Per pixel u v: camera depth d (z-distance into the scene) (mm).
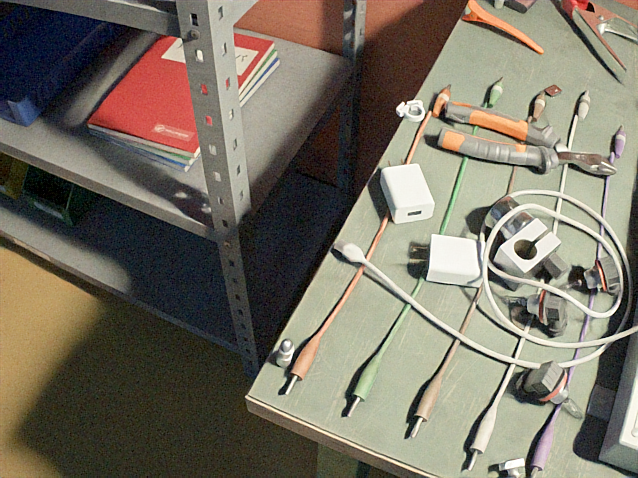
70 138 1081
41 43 1241
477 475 466
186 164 1021
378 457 482
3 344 1408
